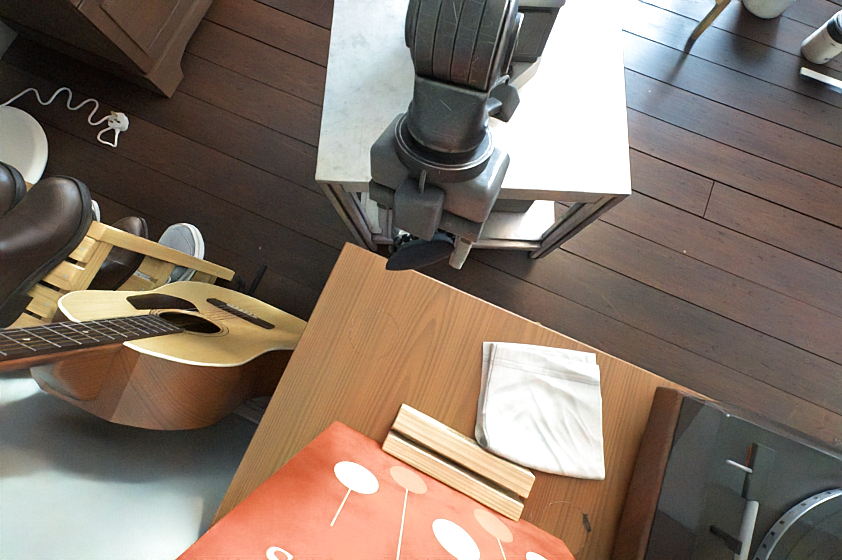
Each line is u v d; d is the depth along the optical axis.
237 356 0.582
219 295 0.868
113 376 0.483
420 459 0.439
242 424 0.860
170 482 0.560
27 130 1.186
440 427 0.448
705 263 1.160
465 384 0.488
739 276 1.154
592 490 0.466
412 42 0.191
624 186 0.639
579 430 0.471
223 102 1.247
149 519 0.475
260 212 1.177
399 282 0.512
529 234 1.015
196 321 0.924
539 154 0.648
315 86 1.261
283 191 1.190
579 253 1.162
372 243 1.048
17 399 0.601
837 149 1.236
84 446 0.558
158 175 1.196
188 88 1.255
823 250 1.171
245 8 1.316
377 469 0.381
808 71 1.282
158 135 1.222
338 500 0.286
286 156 1.213
